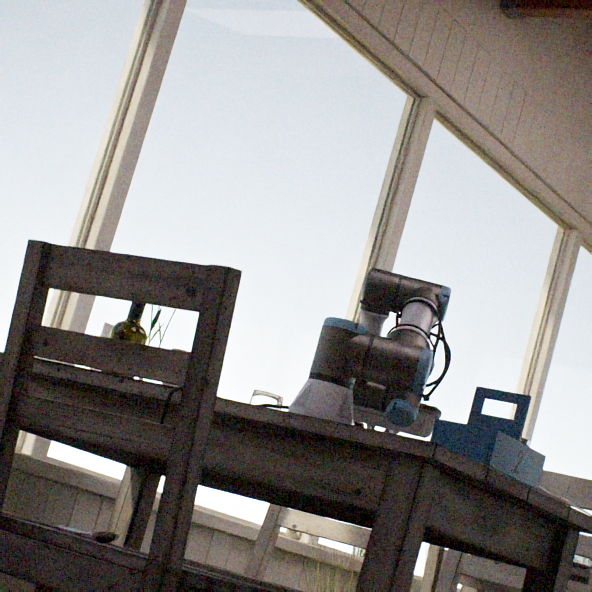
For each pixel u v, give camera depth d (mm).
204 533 4177
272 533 3970
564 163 5700
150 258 2307
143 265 2313
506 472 2779
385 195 4842
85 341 2355
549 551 3012
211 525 4155
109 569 2230
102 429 2302
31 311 2419
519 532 2894
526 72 5365
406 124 4882
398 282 3084
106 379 2903
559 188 5692
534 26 5370
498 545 2829
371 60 4669
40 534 2367
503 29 5190
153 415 2885
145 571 2180
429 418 3263
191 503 2191
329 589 4737
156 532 2187
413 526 2524
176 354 2244
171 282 2274
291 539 4483
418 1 4723
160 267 2292
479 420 2875
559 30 5531
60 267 2414
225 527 4208
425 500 2545
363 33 4524
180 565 2188
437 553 4715
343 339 2883
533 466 2866
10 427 2413
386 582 2496
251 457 2737
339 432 2591
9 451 2417
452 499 2664
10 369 2417
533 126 5458
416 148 4853
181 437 2191
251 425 2758
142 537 3642
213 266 2213
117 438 2282
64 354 2376
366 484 2595
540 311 5884
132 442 2263
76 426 2334
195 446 2184
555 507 2884
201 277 2242
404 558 2513
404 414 3077
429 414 3267
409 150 4861
